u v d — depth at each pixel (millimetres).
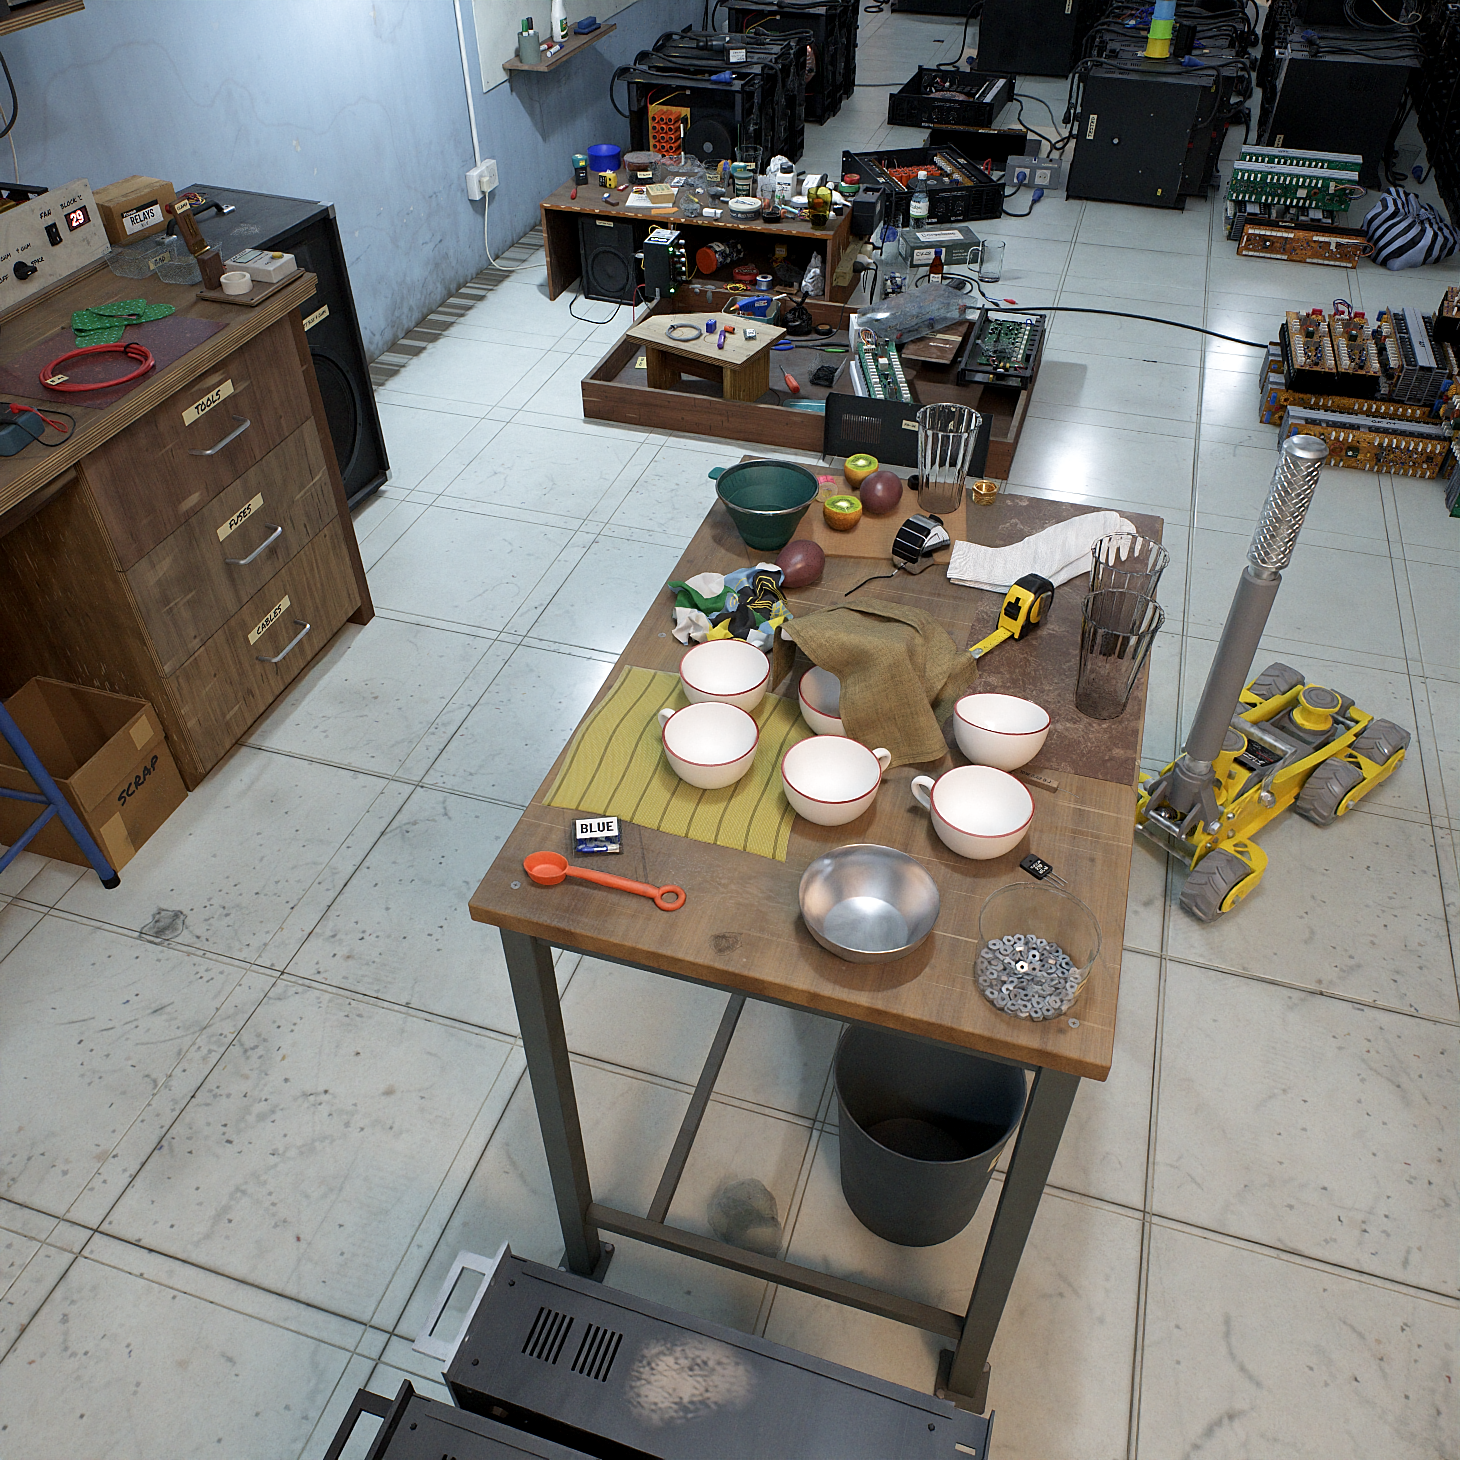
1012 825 1265
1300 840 2416
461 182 4346
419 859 2390
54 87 2662
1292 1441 1613
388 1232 1831
